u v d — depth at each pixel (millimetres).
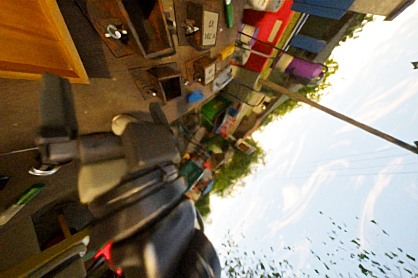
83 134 258
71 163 276
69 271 267
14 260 276
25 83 159
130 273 57
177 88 351
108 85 239
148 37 238
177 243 62
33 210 272
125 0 182
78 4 151
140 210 53
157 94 321
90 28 175
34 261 224
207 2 302
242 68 1971
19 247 295
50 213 1024
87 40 180
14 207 228
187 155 3440
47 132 51
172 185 69
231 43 515
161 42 243
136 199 57
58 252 251
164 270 53
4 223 230
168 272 55
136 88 291
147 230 54
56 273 260
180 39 298
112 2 150
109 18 163
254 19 1410
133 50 218
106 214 53
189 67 387
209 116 2264
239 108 2728
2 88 148
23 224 329
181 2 247
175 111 490
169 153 74
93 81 216
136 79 271
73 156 57
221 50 487
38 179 241
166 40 227
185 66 375
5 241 289
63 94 65
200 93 568
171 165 81
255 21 1425
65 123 59
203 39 292
